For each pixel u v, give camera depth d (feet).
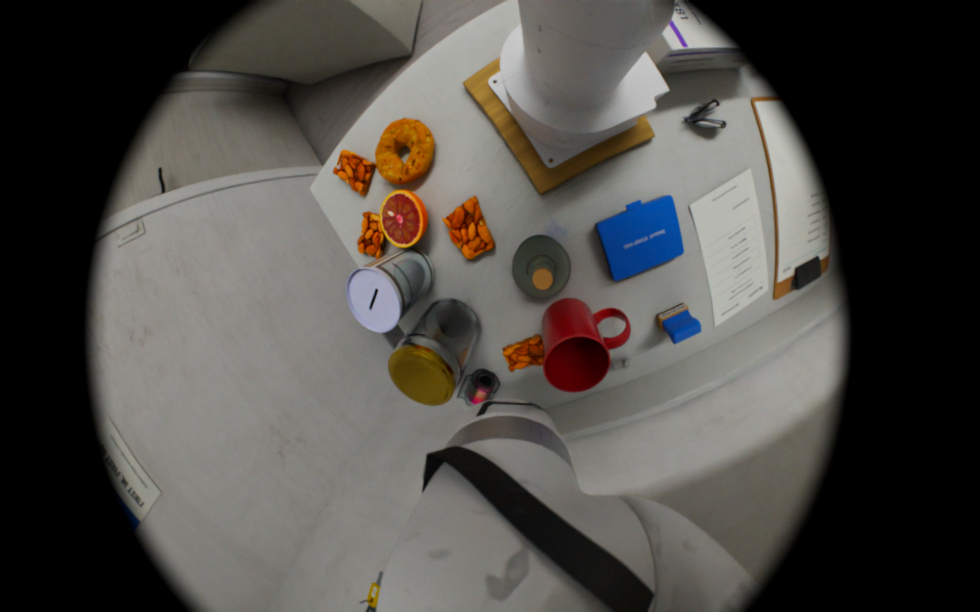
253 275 1.966
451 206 0.915
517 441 0.293
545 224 0.854
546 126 0.471
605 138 0.569
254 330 1.869
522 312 1.087
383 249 1.084
